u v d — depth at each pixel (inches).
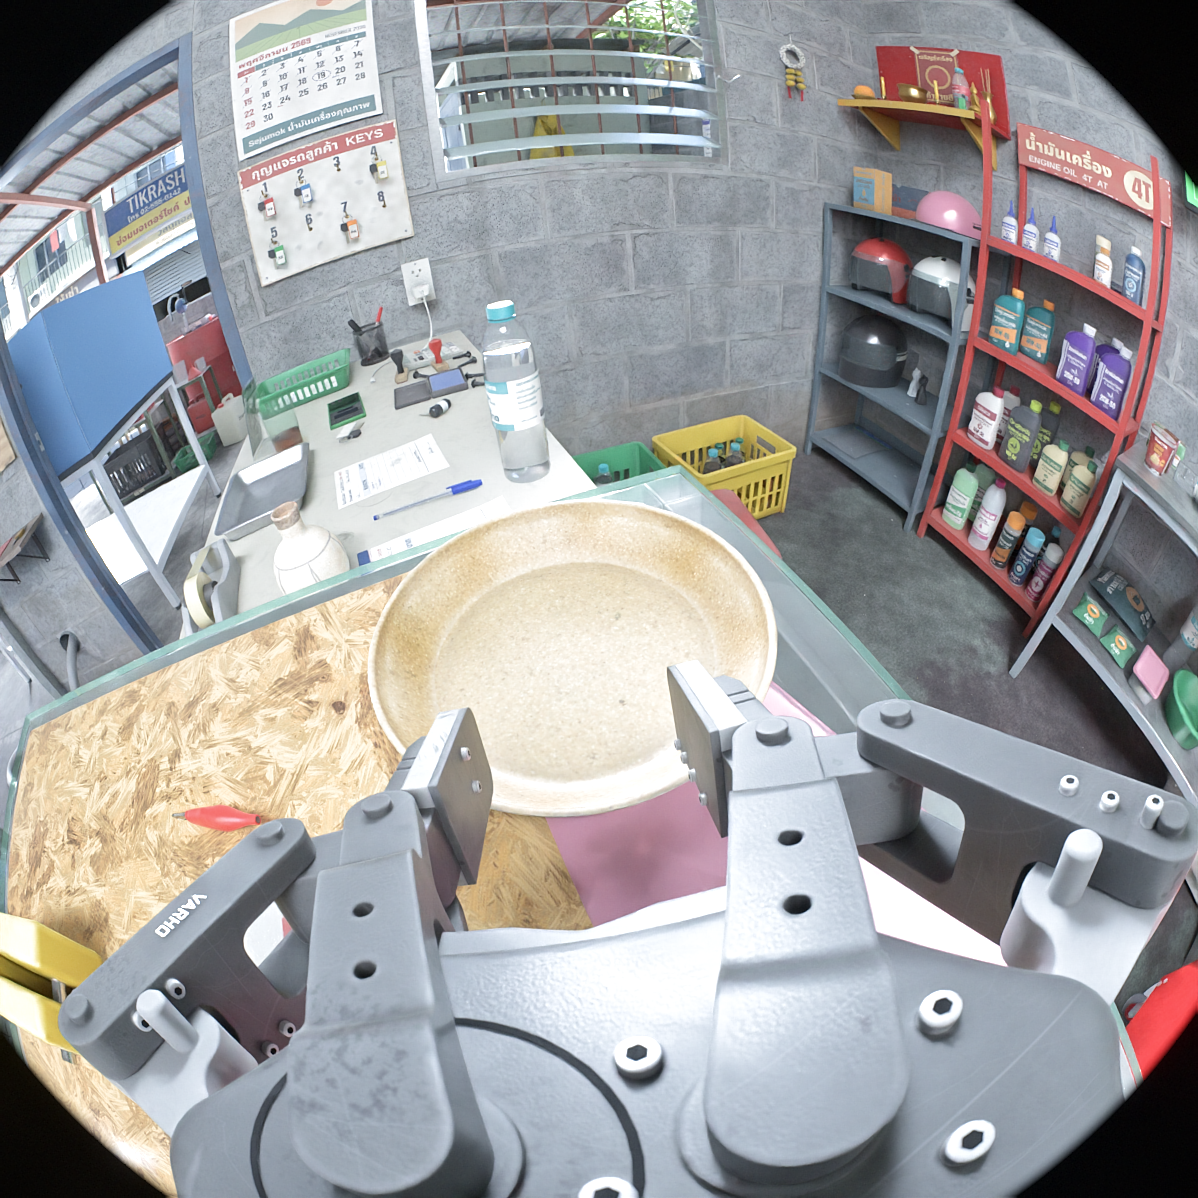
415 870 1.98
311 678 8.17
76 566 43.92
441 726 4.08
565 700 7.39
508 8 68.80
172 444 123.83
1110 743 37.43
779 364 70.07
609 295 54.95
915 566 61.58
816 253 58.89
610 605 8.63
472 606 8.86
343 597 9.57
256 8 13.44
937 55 25.20
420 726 6.86
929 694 47.79
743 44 33.60
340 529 24.78
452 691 7.62
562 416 63.54
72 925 4.15
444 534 22.80
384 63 26.60
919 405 60.86
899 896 4.92
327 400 39.89
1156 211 11.38
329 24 19.89
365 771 6.86
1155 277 16.52
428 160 36.87
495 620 8.60
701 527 8.54
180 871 5.47
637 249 51.88
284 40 19.05
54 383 36.55
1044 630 41.26
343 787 6.68
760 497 67.73
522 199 43.52
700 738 3.52
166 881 5.30
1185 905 18.06
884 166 49.05
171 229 274.80
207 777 6.74
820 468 79.34
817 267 60.56
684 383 66.78
